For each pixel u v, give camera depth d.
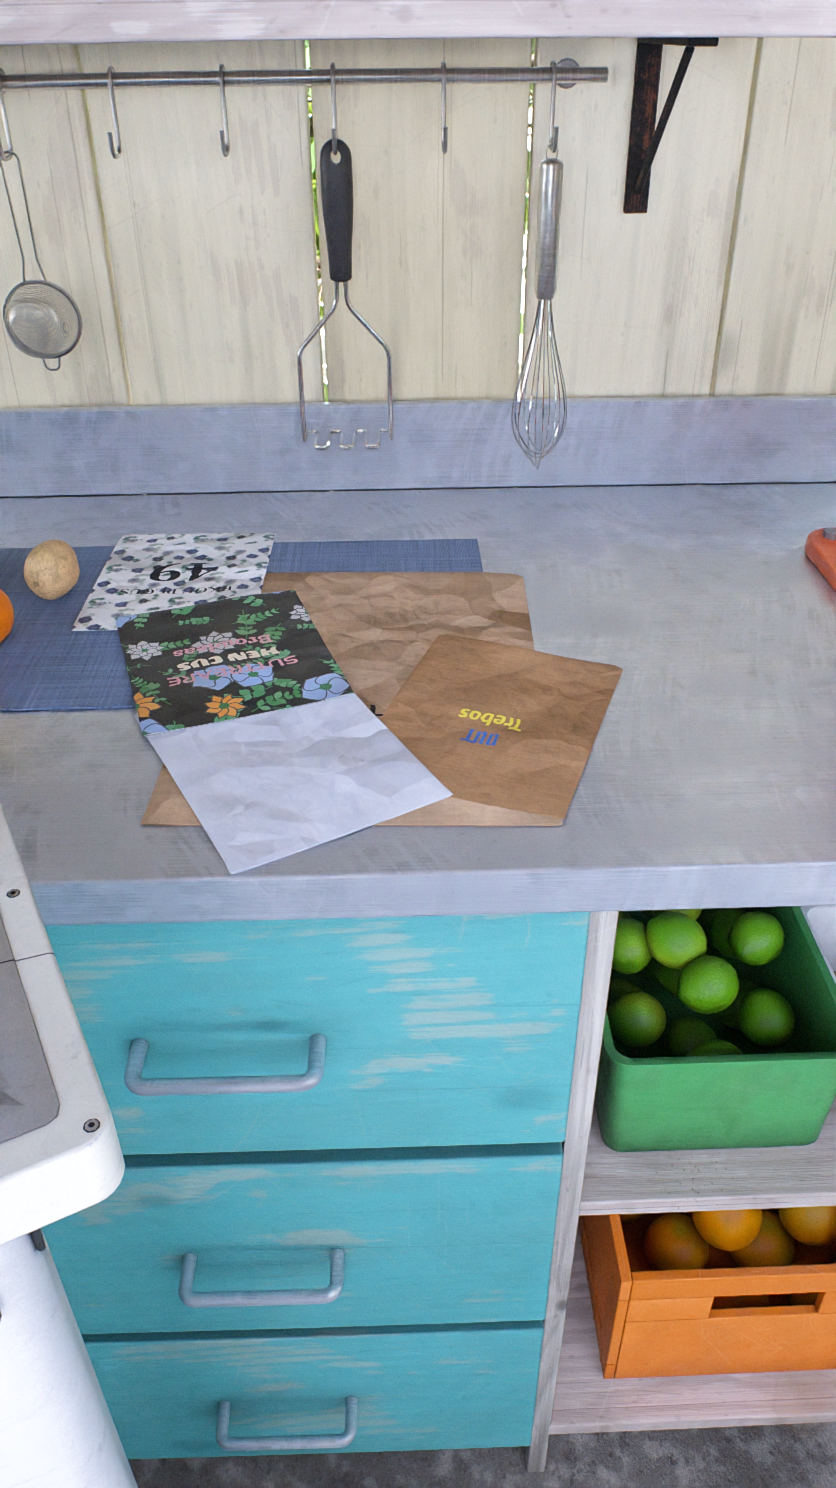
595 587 0.931
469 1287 0.908
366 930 0.673
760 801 0.676
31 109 0.944
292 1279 0.893
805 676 0.803
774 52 0.936
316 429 1.088
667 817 0.664
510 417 1.087
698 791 0.686
